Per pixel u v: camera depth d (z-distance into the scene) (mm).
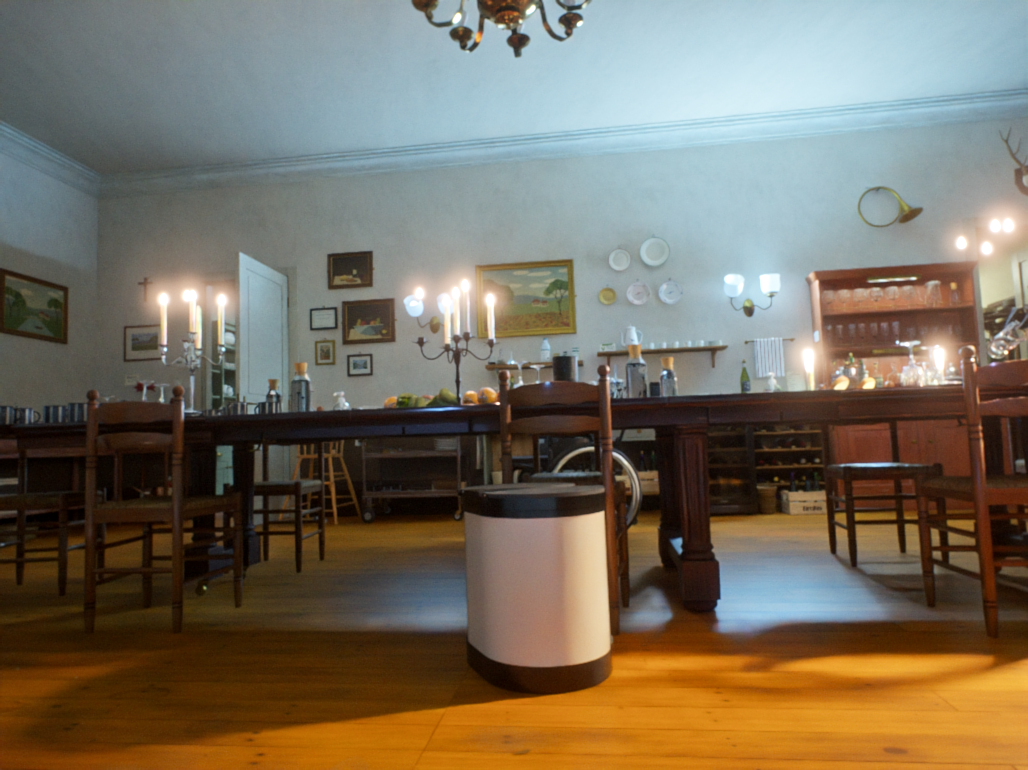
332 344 6338
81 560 4108
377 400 6259
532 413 2313
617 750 1355
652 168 6083
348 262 6388
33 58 4662
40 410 5976
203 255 6600
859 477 3127
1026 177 5623
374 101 5402
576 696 1649
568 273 6096
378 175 6423
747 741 1375
